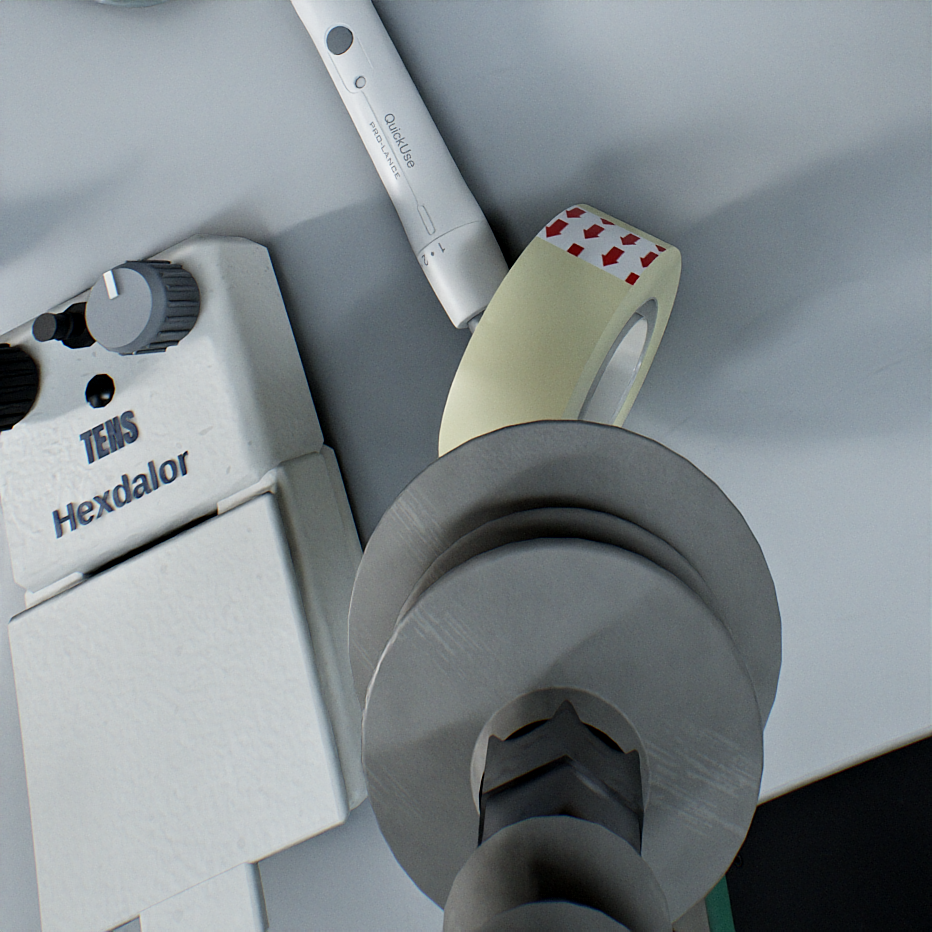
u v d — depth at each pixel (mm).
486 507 92
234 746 180
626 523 88
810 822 749
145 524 196
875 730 170
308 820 173
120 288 188
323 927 196
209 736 182
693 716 82
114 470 198
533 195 206
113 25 252
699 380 188
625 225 165
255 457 190
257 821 176
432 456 204
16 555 202
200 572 188
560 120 206
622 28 205
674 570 88
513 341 144
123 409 200
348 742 179
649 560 83
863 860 735
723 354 187
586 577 81
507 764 76
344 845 197
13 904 219
